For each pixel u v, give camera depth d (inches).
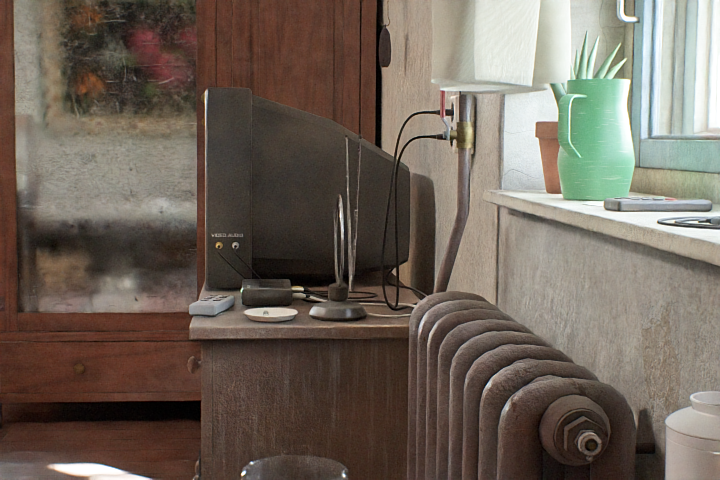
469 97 76.11
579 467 48.43
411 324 69.98
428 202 107.89
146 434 144.35
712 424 31.34
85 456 134.18
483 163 82.55
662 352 46.55
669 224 44.09
